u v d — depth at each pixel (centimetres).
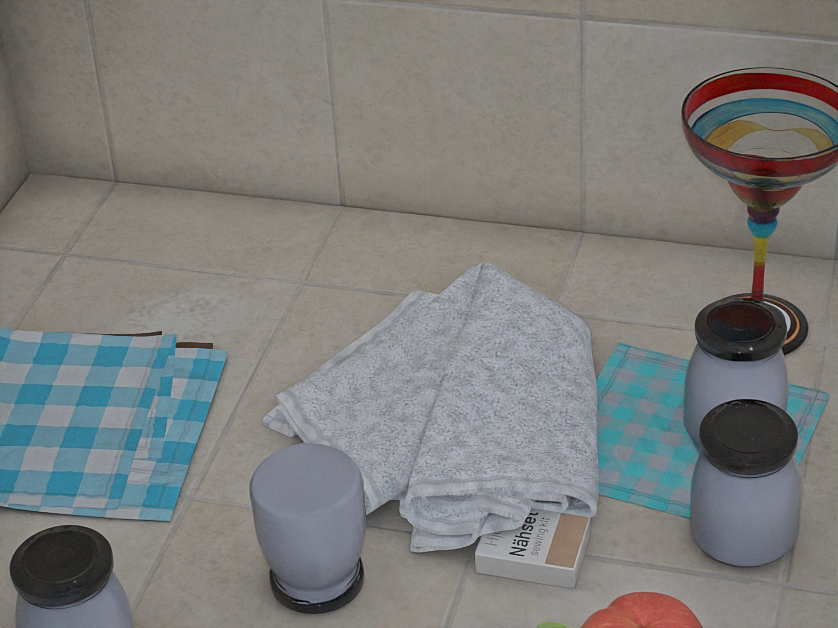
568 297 146.5
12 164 161.5
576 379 133.9
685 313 144.2
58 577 111.9
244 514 129.2
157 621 121.7
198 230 156.2
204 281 150.6
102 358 142.0
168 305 148.2
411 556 125.2
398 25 146.5
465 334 133.5
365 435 130.1
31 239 156.4
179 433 135.5
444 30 145.7
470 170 152.9
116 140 160.3
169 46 153.1
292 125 154.7
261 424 136.5
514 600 121.6
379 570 124.4
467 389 130.0
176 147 159.1
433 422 128.2
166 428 135.9
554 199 152.4
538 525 124.4
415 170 154.2
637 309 144.9
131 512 129.5
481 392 130.3
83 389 139.3
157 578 124.8
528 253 151.4
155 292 149.7
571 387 133.2
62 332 144.0
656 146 147.0
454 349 132.8
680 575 122.6
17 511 130.5
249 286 149.7
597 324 143.7
